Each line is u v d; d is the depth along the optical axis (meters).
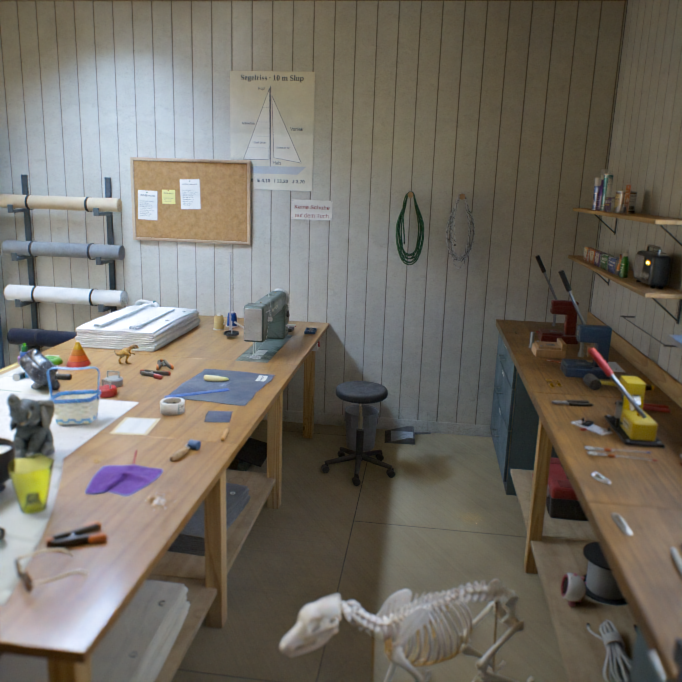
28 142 4.911
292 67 4.549
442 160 4.554
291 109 4.604
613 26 4.236
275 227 4.808
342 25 4.448
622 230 4.004
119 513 2.026
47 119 4.854
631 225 3.833
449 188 4.588
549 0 4.252
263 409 2.994
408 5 4.367
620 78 4.251
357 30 4.442
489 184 4.548
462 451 4.656
